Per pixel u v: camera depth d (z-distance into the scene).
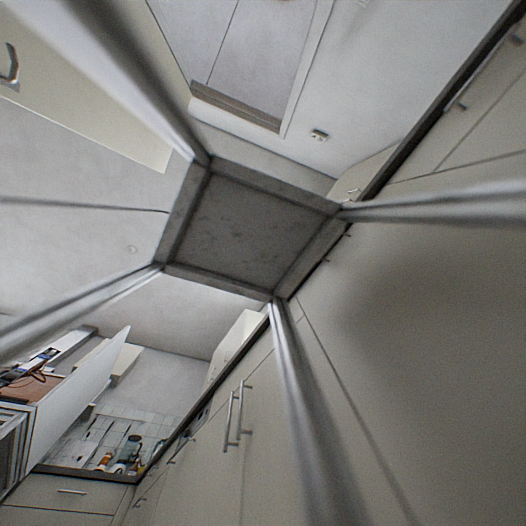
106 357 1.359
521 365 0.162
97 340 2.786
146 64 0.131
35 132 1.776
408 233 0.352
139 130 1.090
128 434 1.905
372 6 0.532
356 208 0.321
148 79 0.145
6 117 1.725
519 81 0.312
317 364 0.382
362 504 0.133
